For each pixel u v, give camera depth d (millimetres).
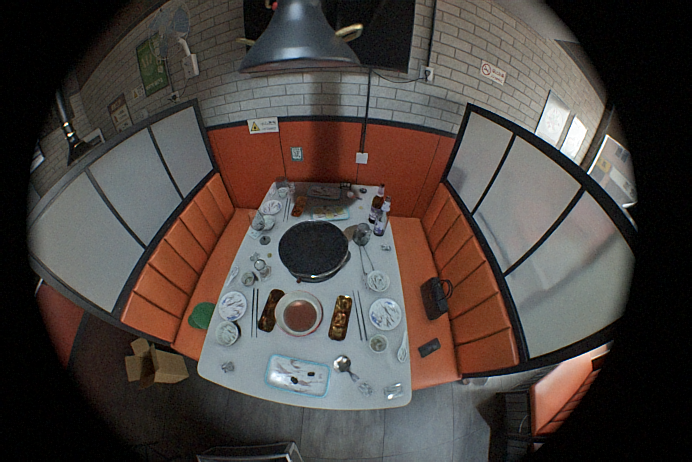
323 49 230
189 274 986
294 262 780
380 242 1001
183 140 886
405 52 664
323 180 1443
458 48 598
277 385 481
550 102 551
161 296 709
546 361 216
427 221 1427
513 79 595
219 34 601
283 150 1260
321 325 677
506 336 454
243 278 787
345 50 255
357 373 533
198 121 974
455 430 562
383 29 584
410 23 528
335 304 726
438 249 1213
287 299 706
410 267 1197
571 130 582
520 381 655
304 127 1126
